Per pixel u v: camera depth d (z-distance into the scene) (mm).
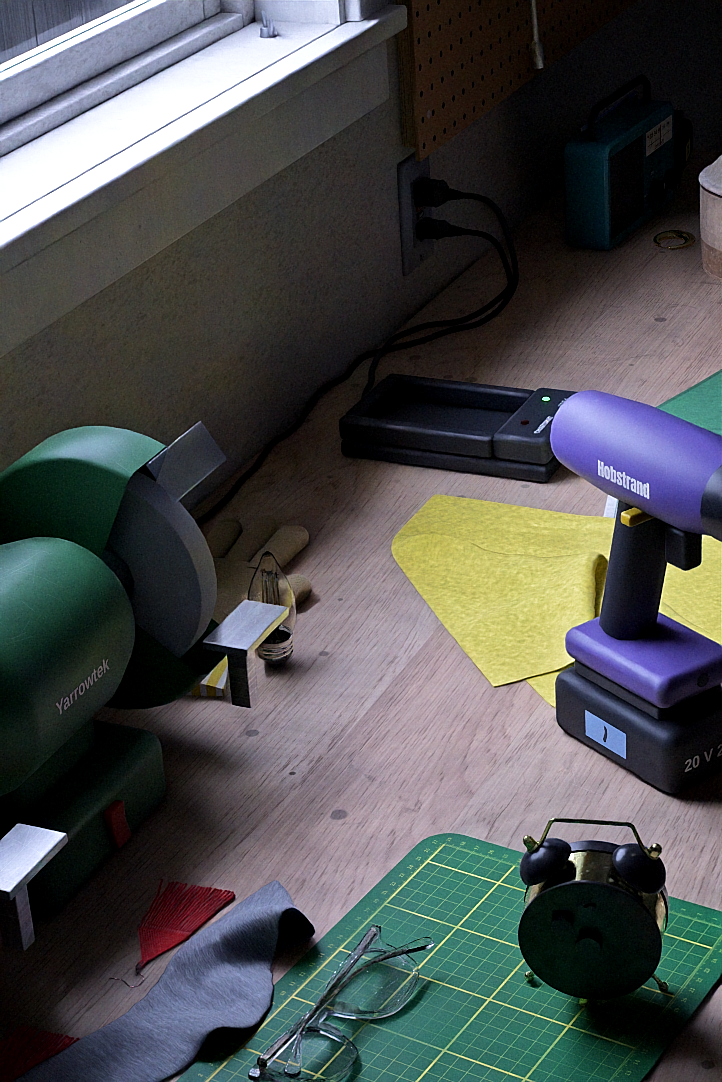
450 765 1483
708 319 2169
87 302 1674
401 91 2133
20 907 1250
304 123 1930
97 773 1397
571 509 1815
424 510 1827
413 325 2203
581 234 2357
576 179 2333
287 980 1285
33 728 1312
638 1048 1212
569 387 2040
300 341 2014
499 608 1660
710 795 1432
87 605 1371
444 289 2290
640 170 2392
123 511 1452
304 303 2011
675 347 2110
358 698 1568
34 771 1343
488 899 1343
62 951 1327
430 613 1673
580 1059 1207
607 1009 1244
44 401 1639
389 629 1655
